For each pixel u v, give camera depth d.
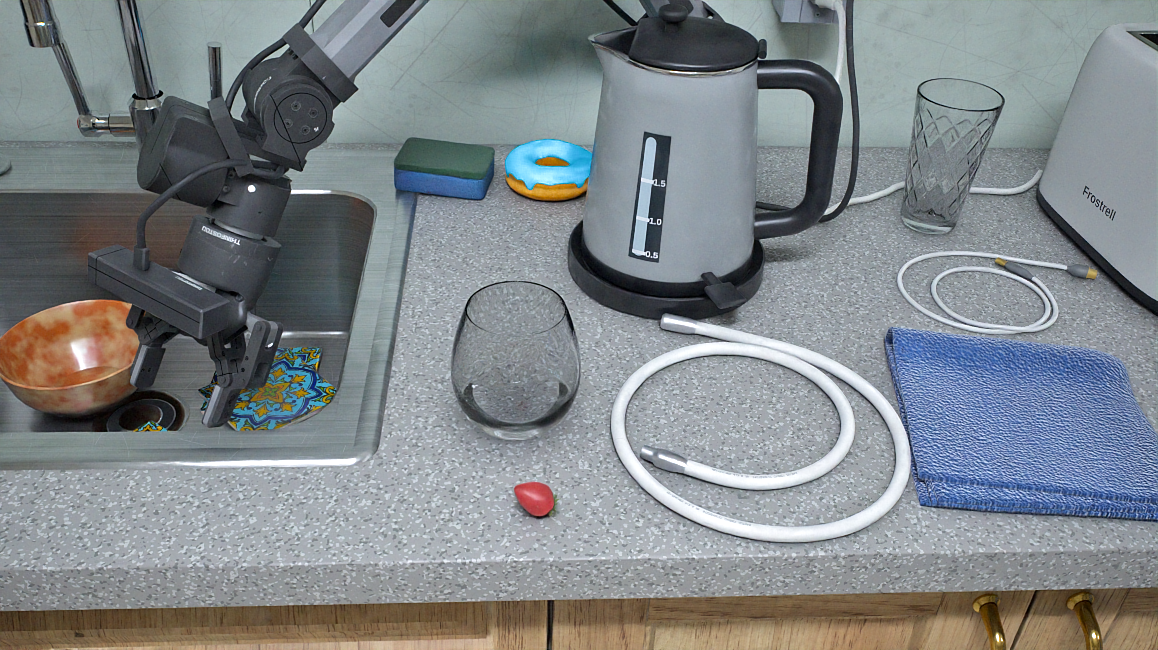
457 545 0.667
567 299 0.908
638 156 0.831
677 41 0.811
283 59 0.834
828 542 0.680
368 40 0.827
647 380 0.816
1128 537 0.693
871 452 0.755
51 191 1.037
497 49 1.103
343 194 1.054
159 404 1.033
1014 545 0.683
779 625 0.785
